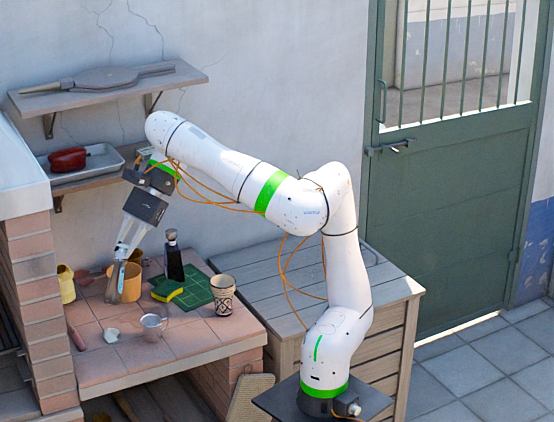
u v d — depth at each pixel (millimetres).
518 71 3408
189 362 2405
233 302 2627
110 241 2764
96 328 2487
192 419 2731
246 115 2822
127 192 2717
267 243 3082
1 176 1895
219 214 2942
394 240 3459
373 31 2932
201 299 2634
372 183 3244
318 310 2695
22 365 2248
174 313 2568
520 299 4096
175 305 2608
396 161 3274
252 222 3030
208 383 2739
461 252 3714
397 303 2759
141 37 2505
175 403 2803
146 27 2498
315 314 2675
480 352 3782
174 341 2438
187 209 2865
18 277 2016
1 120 2108
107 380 2285
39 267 2035
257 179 2037
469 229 3674
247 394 2560
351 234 2228
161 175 2233
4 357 2435
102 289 2682
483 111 3393
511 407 3425
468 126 3379
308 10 2761
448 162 3425
